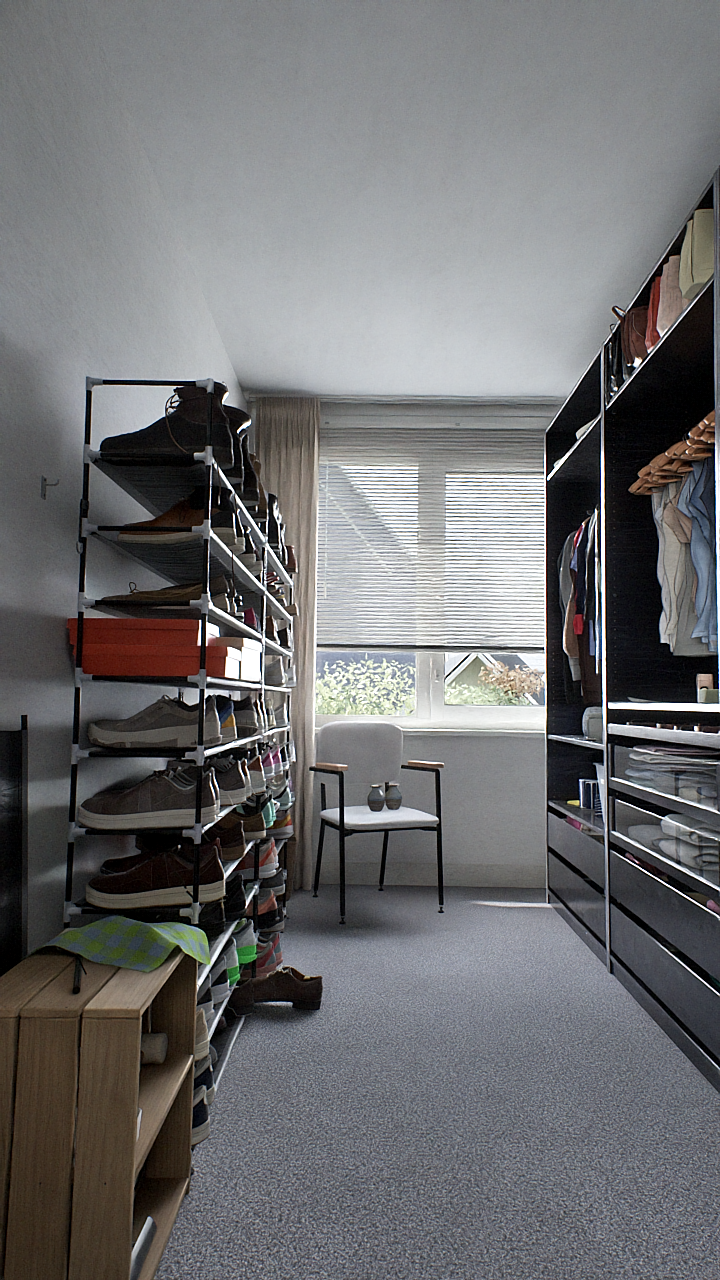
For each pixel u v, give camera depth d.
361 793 4.315
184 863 1.763
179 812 1.766
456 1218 1.547
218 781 2.120
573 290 3.226
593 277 3.128
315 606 4.185
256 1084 2.057
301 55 2.088
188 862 1.770
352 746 3.982
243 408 4.359
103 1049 1.226
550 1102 1.990
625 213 2.727
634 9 1.948
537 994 2.712
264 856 2.752
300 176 2.554
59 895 1.832
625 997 2.703
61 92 1.805
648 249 2.938
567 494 4.076
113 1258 1.204
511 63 2.106
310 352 3.820
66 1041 1.228
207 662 1.799
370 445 4.425
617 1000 2.674
